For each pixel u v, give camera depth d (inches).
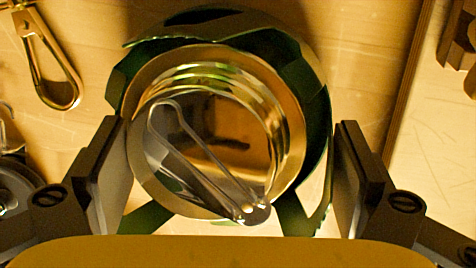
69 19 7.72
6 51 8.23
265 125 5.58
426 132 6.79
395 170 7.18
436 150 6.90
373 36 6.96
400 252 3.70
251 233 9.19
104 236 3.78
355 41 7.04
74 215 4.38
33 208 4.46
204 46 5.94
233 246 3.67
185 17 7.18
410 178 7.20
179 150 5.92
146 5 7.37
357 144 5.50
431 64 6.32
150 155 6.04
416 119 6.73
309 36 7.13
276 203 7.57
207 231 9.37
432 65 6.32
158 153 6.00
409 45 6.93
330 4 6.85
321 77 6.37
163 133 5.84
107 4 7.48
